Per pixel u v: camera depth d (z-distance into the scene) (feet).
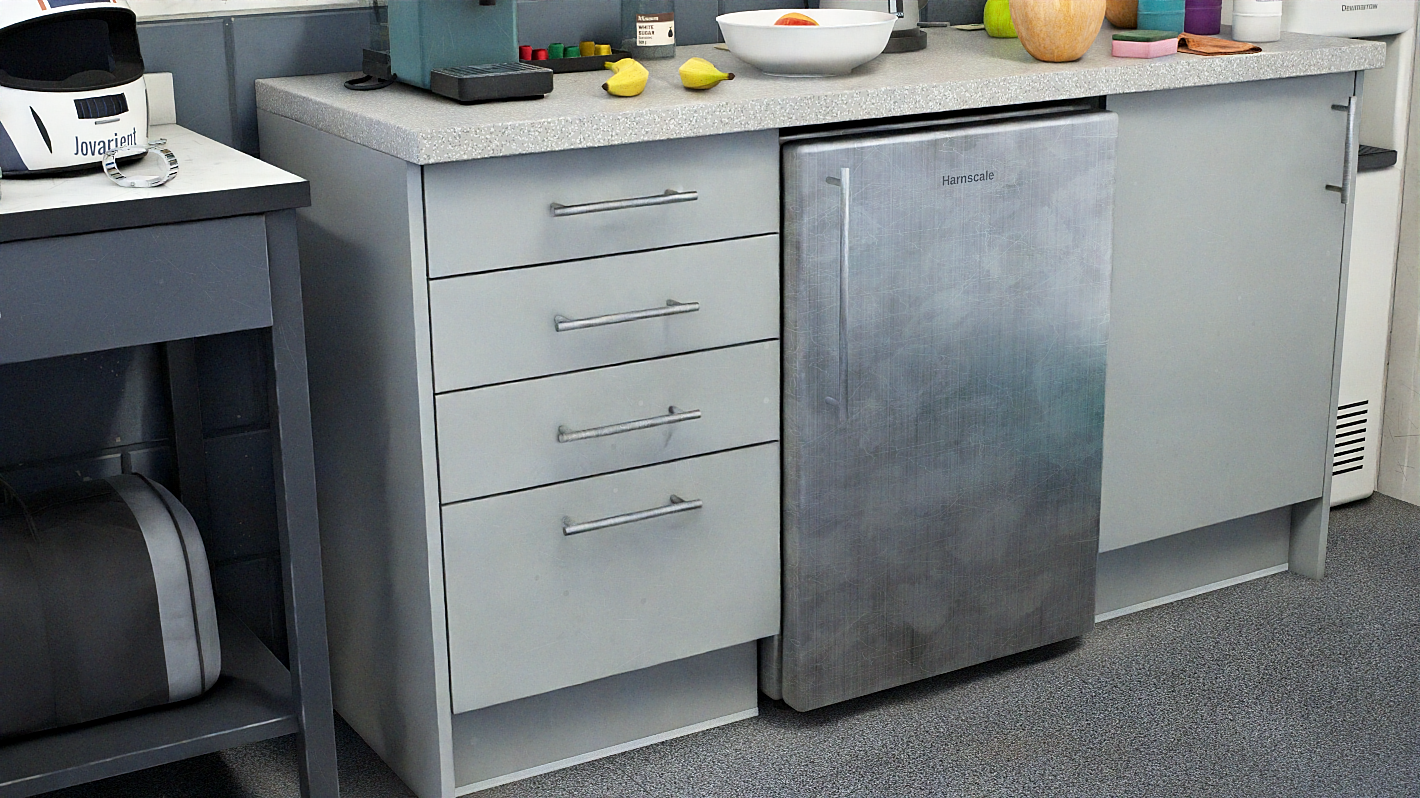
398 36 8.441
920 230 8.707
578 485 8.275
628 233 8.104
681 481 8.537
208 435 9.340
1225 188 9.787
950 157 8.694
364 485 8.541
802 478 8.712
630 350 8.245
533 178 7.822
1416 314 11.813
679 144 8.125
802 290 8.467
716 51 9.833
